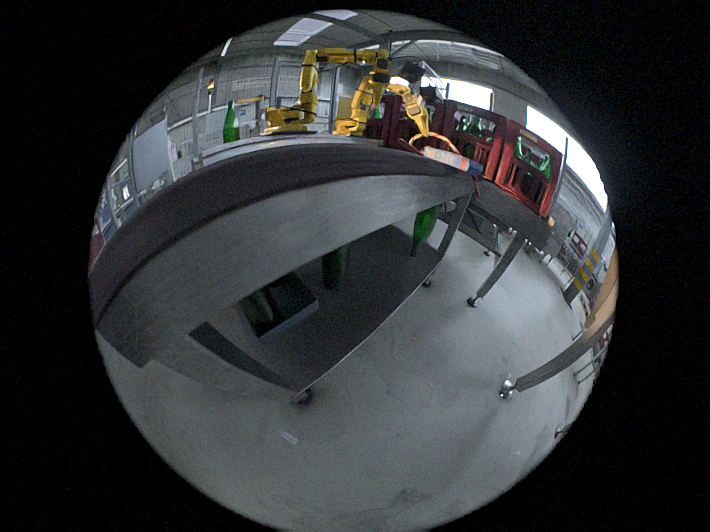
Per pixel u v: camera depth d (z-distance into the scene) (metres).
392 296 0.547
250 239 0.062
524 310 0.779
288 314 0.459
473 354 0.590
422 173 0.123
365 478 0.236
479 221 0.901
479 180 0.437
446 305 0.798
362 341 0.428
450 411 0.414
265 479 0.166
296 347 0.396
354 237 0.117
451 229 0.627
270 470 0.209
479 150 0.423
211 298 0.059
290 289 0.526
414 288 0.581
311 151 0.053
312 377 0.345
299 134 0.278
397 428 0.390
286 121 0.250
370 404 0.460
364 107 0.362
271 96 1.029
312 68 0.138
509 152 0.313
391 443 0.346
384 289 0.567
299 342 0.408
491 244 0.632
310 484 0.197
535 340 0.584
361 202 0.100
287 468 0.236
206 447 0.166
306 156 0.053
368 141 0.552
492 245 0.630
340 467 0.271
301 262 0.094
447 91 1.063
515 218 0.428
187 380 0.352
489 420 0.333
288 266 0.088
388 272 0.629
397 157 0.089
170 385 0.282
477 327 0.697
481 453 0.216
